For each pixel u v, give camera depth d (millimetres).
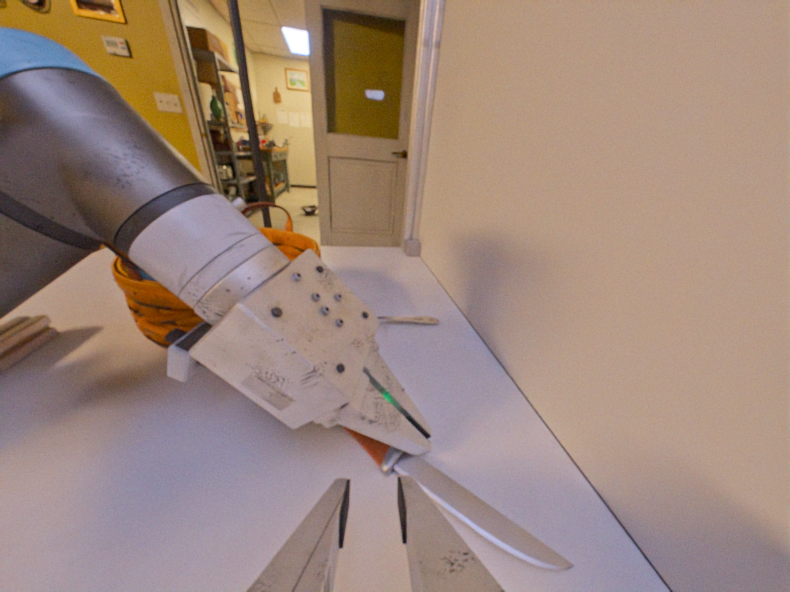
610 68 206
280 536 184
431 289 547
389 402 224
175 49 1917
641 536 193
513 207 326
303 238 453
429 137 618
